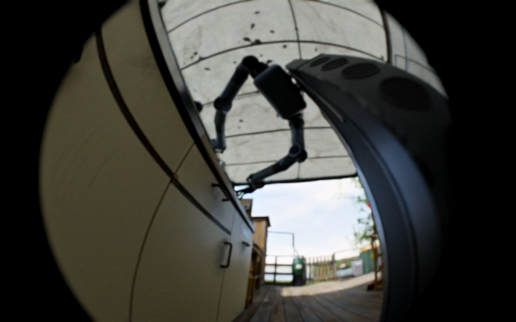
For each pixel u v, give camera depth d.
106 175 0.117
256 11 0.477
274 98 0.557
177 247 0.262
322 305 0.820
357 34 0.394
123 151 0.149
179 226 0.283
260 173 0.796
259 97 1.223
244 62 0.514
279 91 0.525
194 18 0.489
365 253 2.224
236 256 0.656
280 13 0.474
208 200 0.435
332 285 1.834
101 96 0.079
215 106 0.639
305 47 0.727
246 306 0.903
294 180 2.115
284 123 1.419
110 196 0.122
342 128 0.199
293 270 2.662
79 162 0.065
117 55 0.068
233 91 0.596
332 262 2.697
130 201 0.162
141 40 0.098
